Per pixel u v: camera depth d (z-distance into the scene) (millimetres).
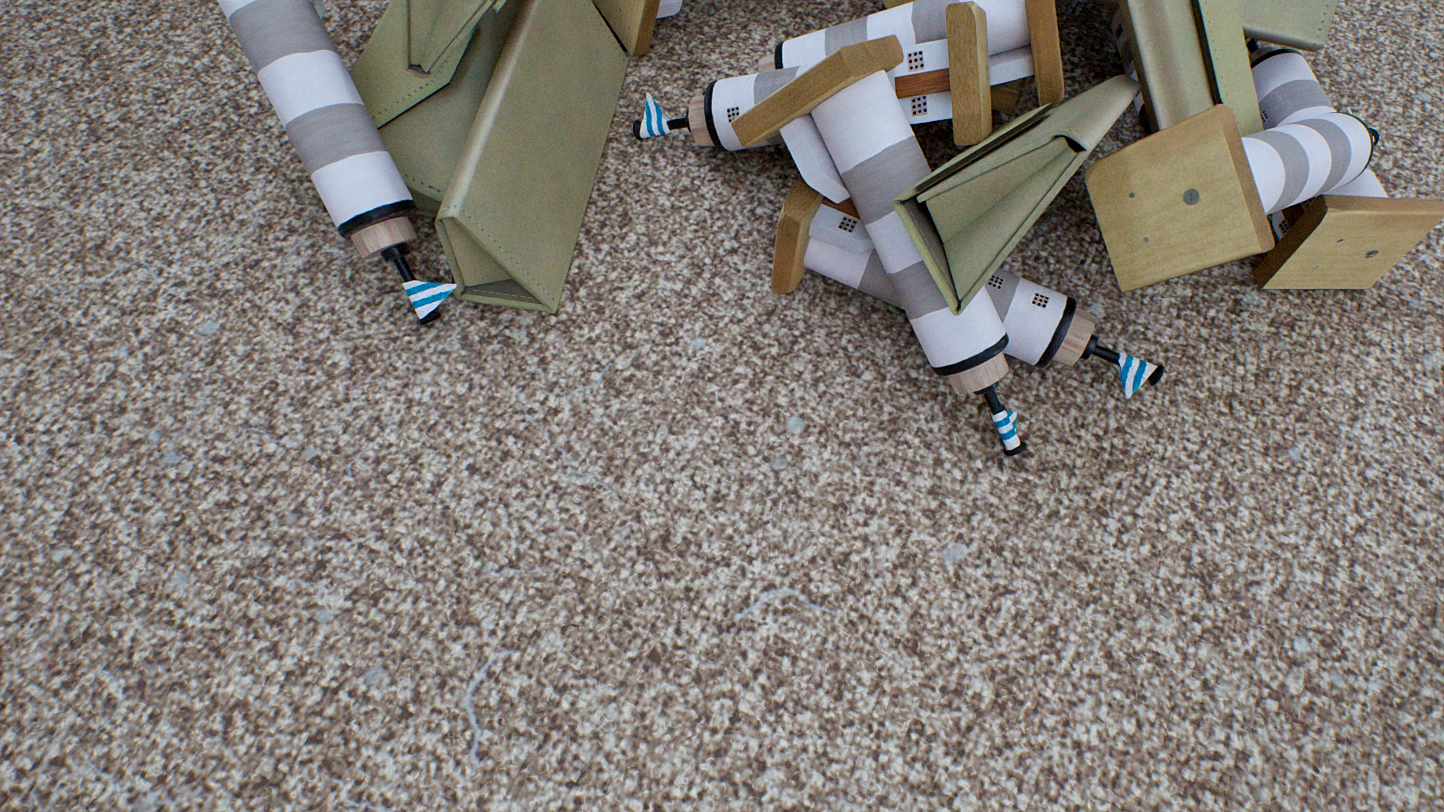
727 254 386
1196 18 329
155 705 285
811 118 319
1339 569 330
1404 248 368
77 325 351
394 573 310
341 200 329
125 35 430
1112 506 337
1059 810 284
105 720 282
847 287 381
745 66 443
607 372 354
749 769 285
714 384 354
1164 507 338
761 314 371
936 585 319
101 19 435
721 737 290
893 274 320
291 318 358
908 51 334
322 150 324
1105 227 321
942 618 313
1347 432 359
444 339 357
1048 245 398
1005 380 362
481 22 419
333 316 360
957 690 301
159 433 331
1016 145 264
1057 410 357
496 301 365
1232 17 341
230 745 281
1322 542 335
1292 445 355
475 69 408
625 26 432
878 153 301
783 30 458
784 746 289
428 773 280
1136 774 291
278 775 277
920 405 354
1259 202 283
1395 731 302
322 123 322
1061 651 309
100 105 408
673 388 352
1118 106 304
